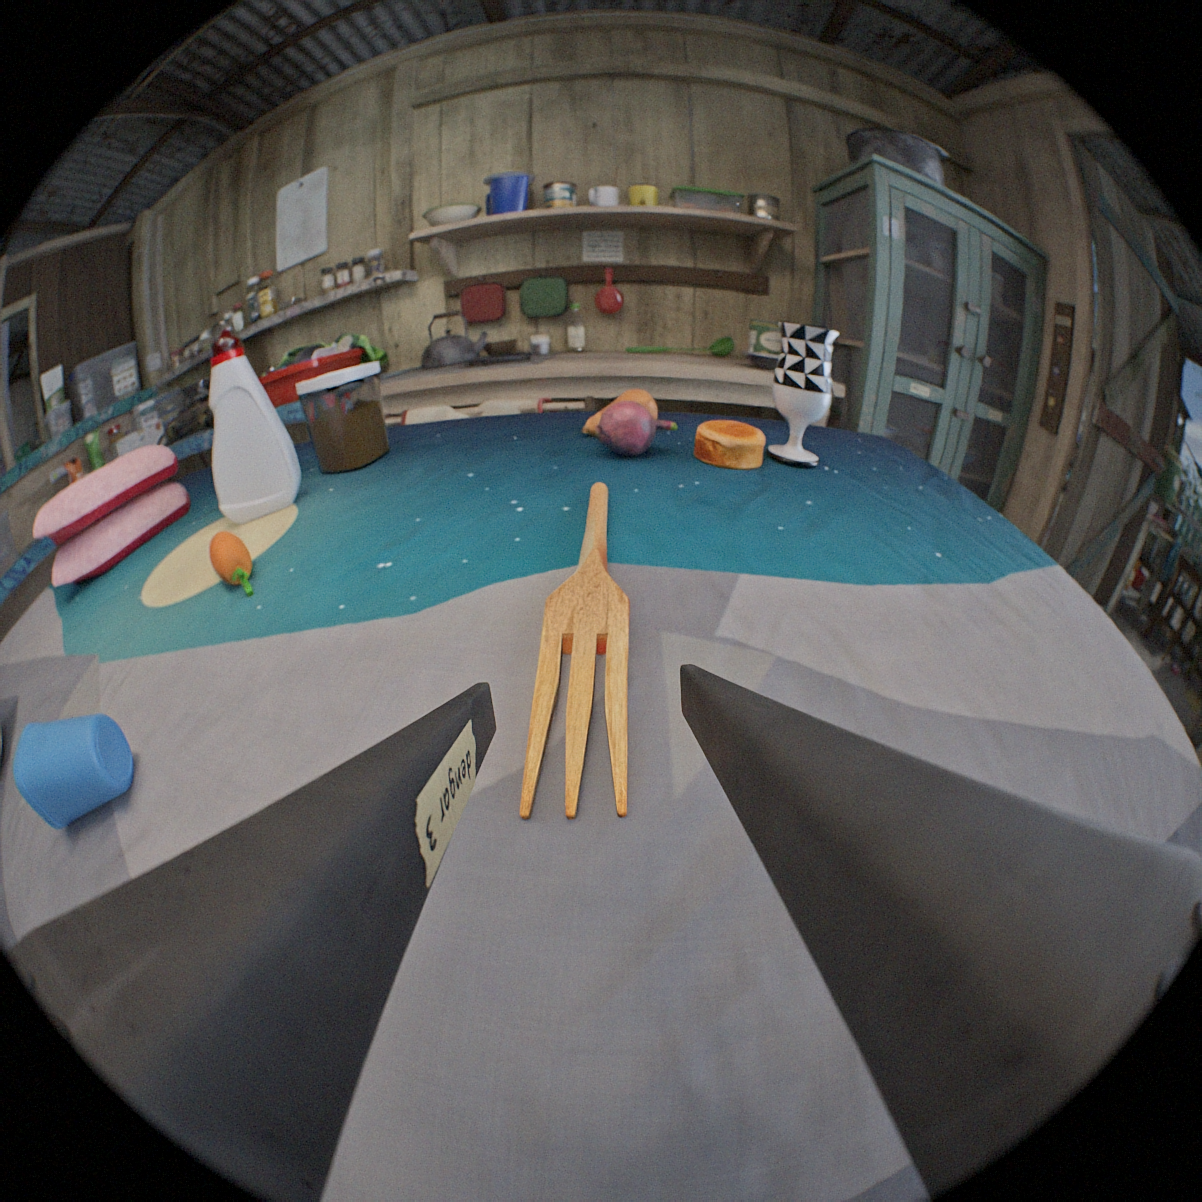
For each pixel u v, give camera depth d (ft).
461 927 0.374
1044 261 1.449
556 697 0.667
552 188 2.719
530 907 0.402
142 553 1.273
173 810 0.402
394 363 4.280
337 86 1.496
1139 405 1.309
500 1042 0.257
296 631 0.812
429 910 0.387
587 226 3.263
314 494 1.554
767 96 1.936
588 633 0.752
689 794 0.528
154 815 0.377
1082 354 1.500
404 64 1.523
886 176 1.601
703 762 0.569
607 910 0.400
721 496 1.345
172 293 3.017
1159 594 3.320
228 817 0.430
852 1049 0.199
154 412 3.555
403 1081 0.189
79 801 0.262
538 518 1.220
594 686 0.698
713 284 3.559
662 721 0.634
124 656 0.690
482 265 3.594
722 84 1.915
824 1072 0.184
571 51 1.715
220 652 0.741
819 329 1.255
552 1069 0.232
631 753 0.588
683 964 0.338
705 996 0.302
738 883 0.416
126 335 3.002
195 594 0.948
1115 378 1.316
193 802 0.429
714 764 0.261
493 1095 0.196
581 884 0.429
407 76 1.688
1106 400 1.509
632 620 0.836
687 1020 0.279
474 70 1.839
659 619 0.837
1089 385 8.259
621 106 2.295
